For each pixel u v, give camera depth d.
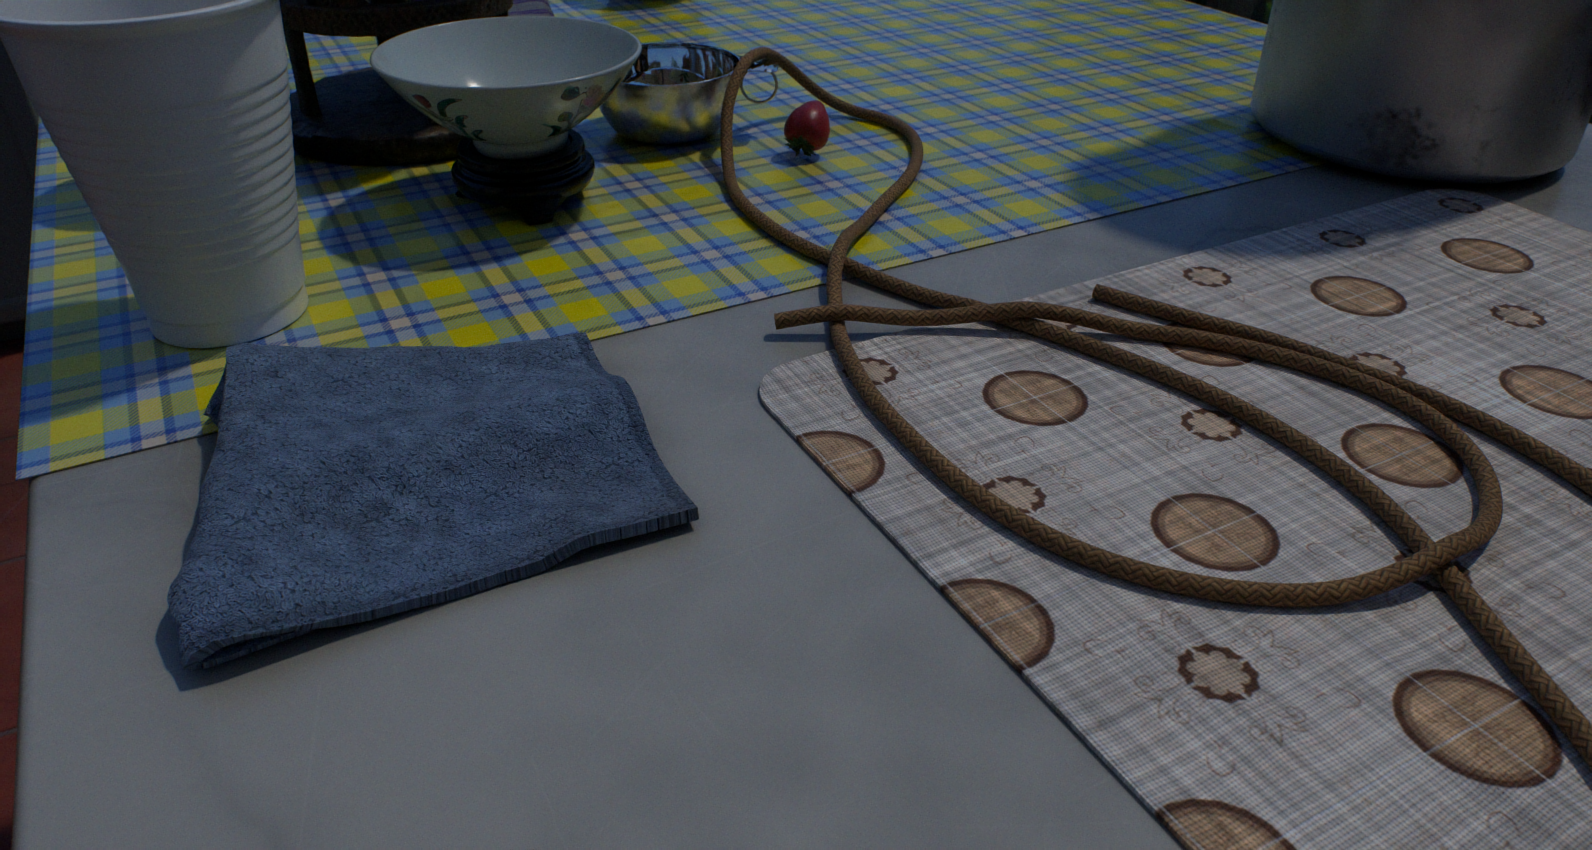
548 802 0.258
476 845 0.248
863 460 0.368
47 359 0.422
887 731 0.275
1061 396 0.401
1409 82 0.549
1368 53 0.555
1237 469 0.365
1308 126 0.592
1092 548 0.321
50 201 0.549
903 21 0.849
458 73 0.549
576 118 0.507
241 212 0.406
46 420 0.387
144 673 0.290
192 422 0.386
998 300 0.467
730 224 0.529
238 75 0.382
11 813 1.159
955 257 0.502
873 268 0.490
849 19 0.853
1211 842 0.248
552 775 0.264
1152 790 0.259
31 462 0.366
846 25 0.838
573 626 0.305
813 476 0.363
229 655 0.289
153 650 0.297
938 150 0.615
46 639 0.300
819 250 0.491
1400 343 0.436
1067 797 0.260
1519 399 0.402
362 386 0.377
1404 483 0.359
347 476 0.333
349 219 0.532
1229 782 0.261
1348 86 0.568
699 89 0.591
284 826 0.252
